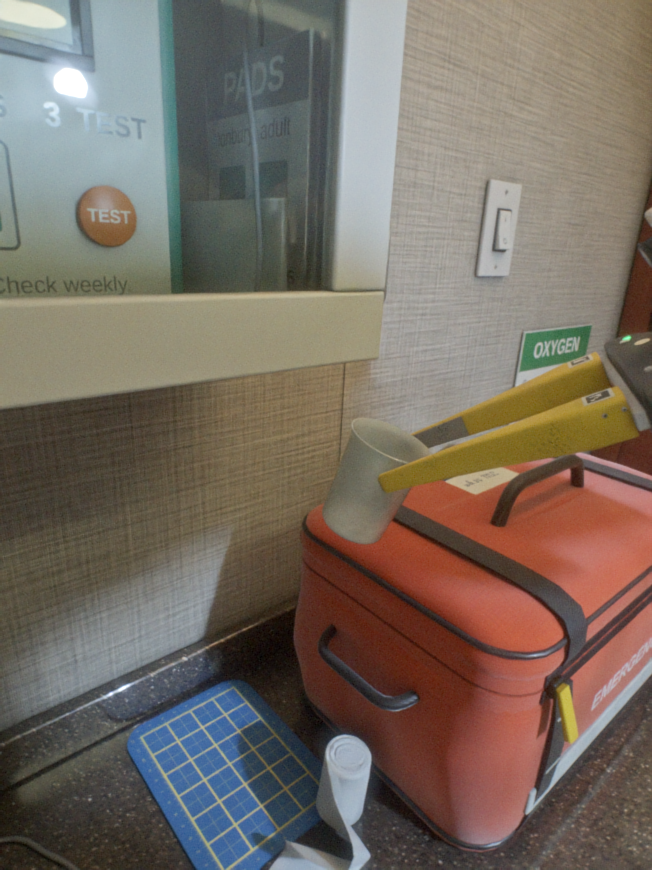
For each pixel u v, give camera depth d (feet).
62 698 1.645
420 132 1.921
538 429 0.964
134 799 1.539
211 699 1.873
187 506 1.738
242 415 1.775
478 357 2.542
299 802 1.544
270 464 1.911
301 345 1.063
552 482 1.921
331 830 1.484
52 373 0.785
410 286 2.111
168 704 1.847
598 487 1.908
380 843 1.458
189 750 1.683
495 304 2.509
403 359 2.206
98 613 1.641
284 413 1.886
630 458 3.526
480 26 1.962
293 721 1.814
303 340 1.063
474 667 1.234
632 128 2.852
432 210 2.070
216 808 1.517
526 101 2.243
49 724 1.576
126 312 0.828
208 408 1.685
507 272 2.453
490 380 2.663
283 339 1.031
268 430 1.862
